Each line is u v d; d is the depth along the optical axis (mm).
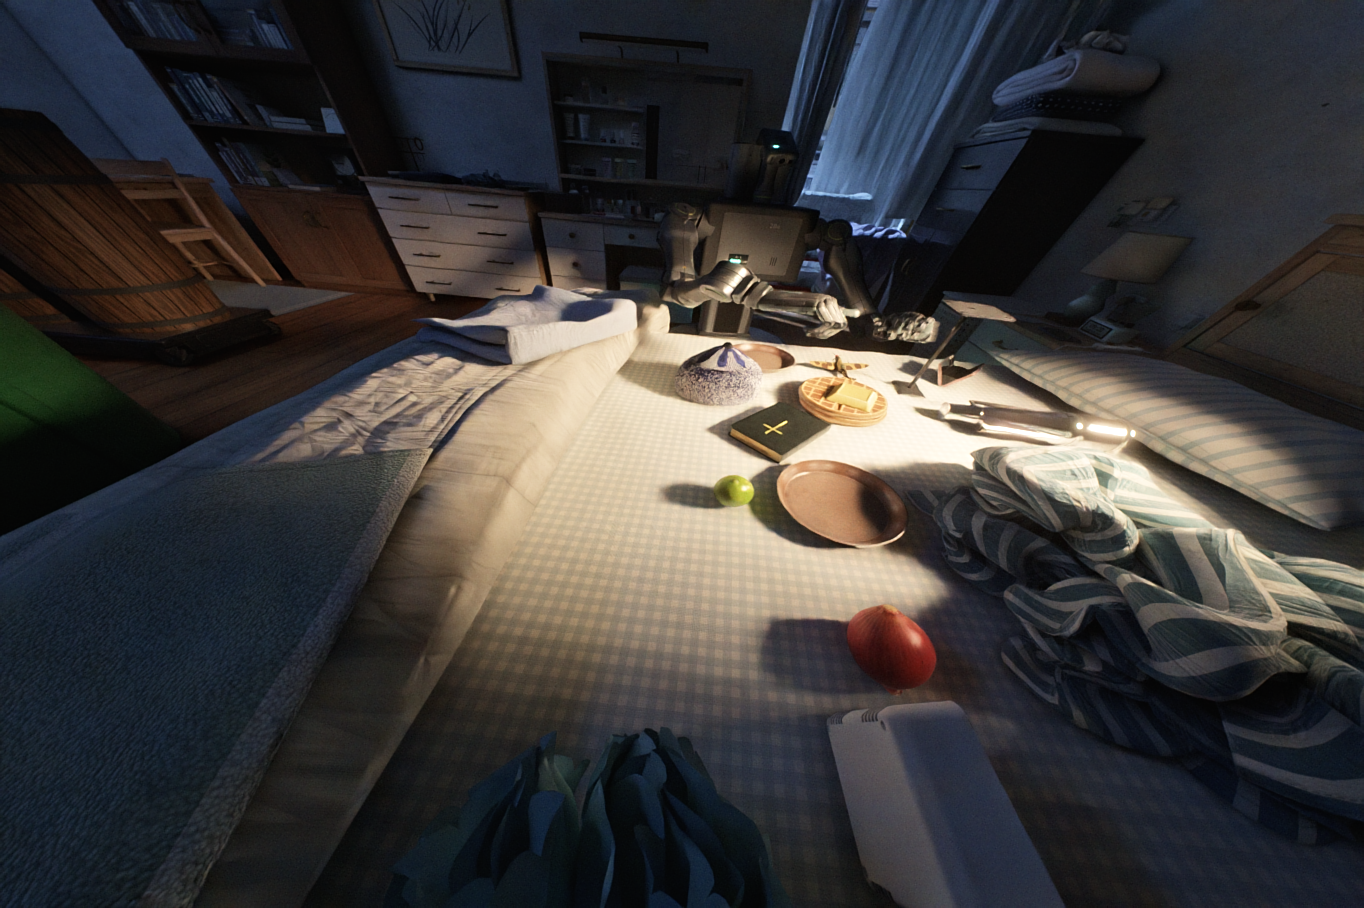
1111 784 289
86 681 206
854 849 249
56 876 142
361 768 201
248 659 212
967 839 185
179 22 1591
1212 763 300
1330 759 248
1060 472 453
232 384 1435
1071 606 354
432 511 329
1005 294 1894
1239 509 586
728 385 691
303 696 203
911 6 2267
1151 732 309
